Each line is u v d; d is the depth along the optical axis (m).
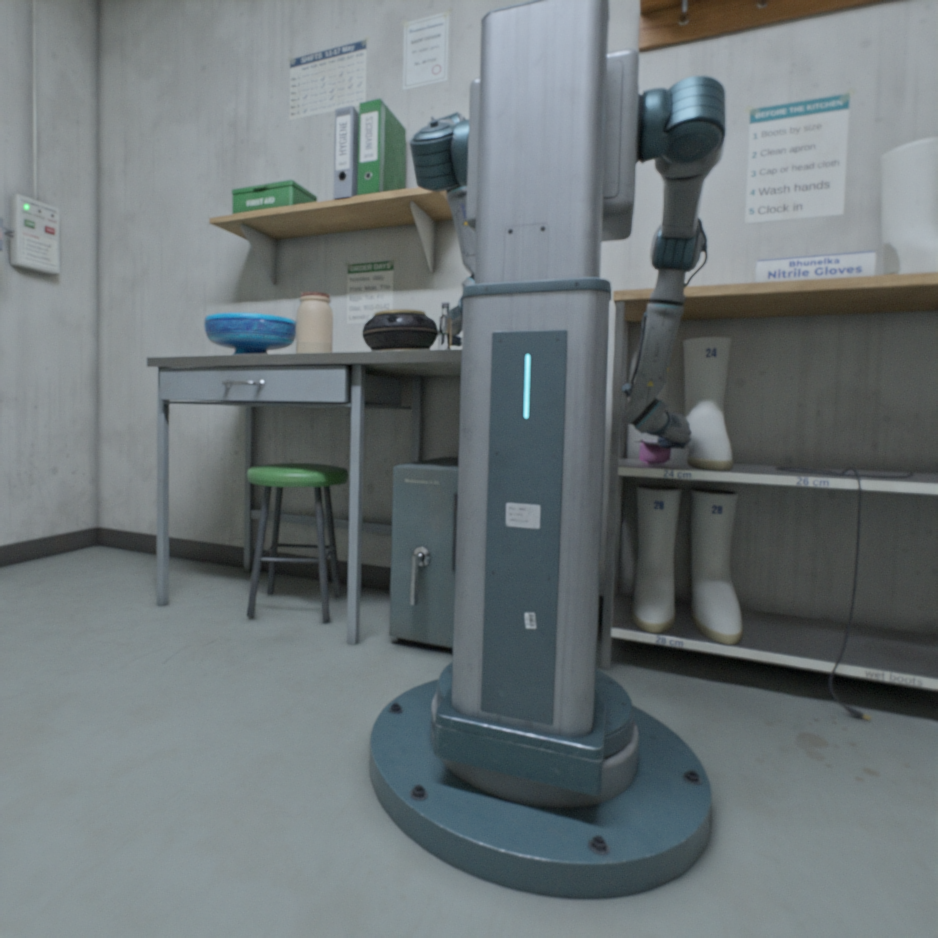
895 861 0.800
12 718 1.120
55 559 2.295
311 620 1.689
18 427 2.204
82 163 2.404
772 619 1.475
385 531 1.941
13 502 2.198
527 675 0.822
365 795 0.917
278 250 2.121
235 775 0.960
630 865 0.732
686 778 0.897
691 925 0.693
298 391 1.529
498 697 0.838
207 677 1.312
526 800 0.833
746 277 1.536
